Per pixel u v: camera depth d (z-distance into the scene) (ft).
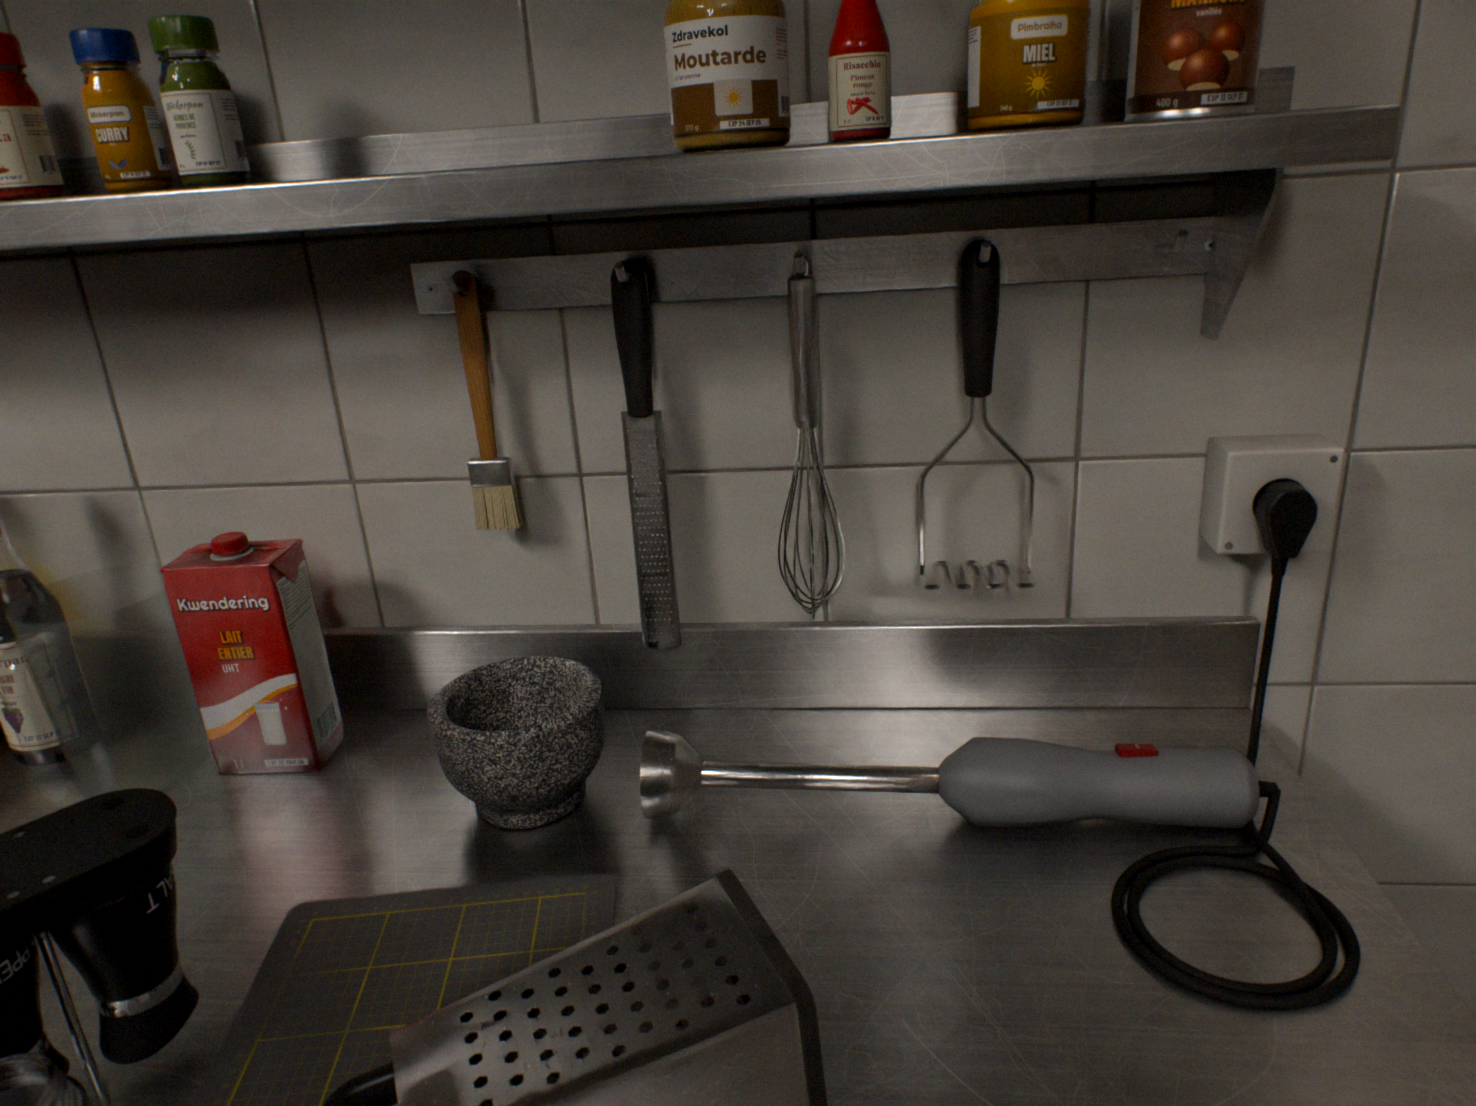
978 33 2.057
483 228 2.619
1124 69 2.330
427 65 2.489
